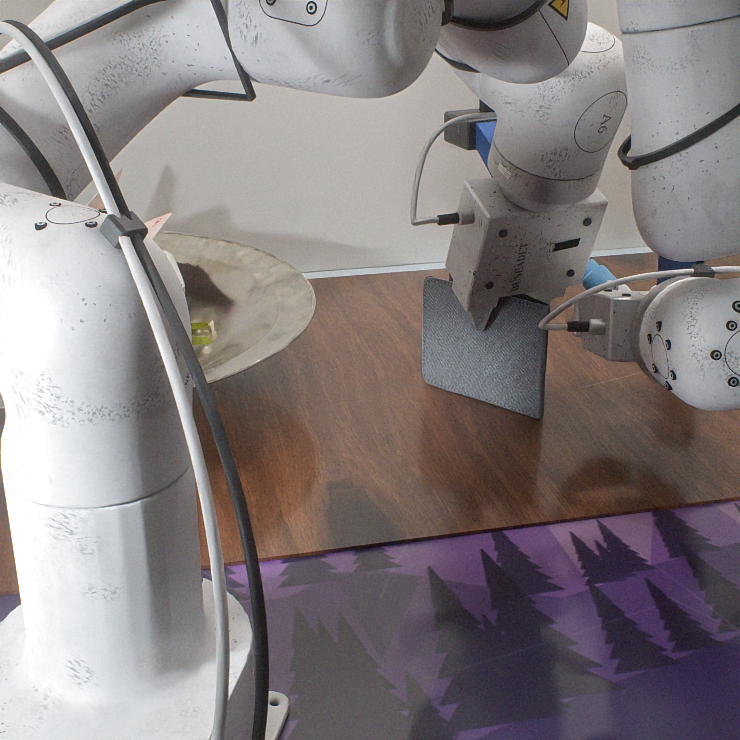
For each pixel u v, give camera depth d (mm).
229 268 1006
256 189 1140
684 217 642
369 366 979
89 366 429
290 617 674
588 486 805
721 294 669
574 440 865
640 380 959
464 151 1175
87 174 571
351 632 662
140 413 448
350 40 512
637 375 968
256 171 1133
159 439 460
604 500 788
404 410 906
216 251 1031
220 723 377
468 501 786
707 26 604
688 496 794
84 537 463
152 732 484
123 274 428
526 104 728
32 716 492
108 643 486
